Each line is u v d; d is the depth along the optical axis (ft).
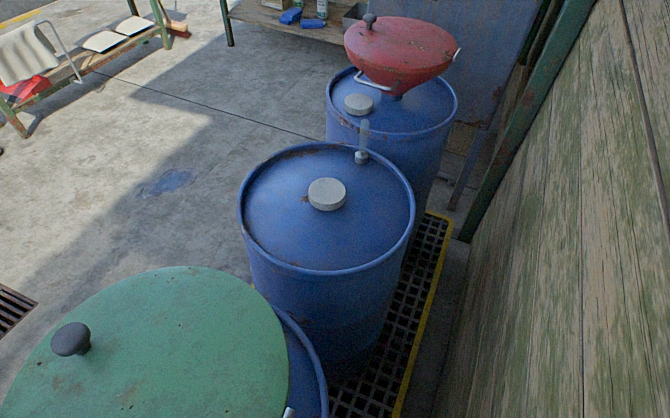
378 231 2.324
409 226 2.304
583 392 1.315
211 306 1.375
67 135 6.962
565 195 2.170
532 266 2.309
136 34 8.433
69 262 5.181
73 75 7.270
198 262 5.262
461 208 6.137
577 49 3.124
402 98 3.297
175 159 6.645
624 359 1.132
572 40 3.285
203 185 6.252
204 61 8.953
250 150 6.884
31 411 1.133
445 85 3.457
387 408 3.531
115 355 1.243
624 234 1.378
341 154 2.795
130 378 1.195
